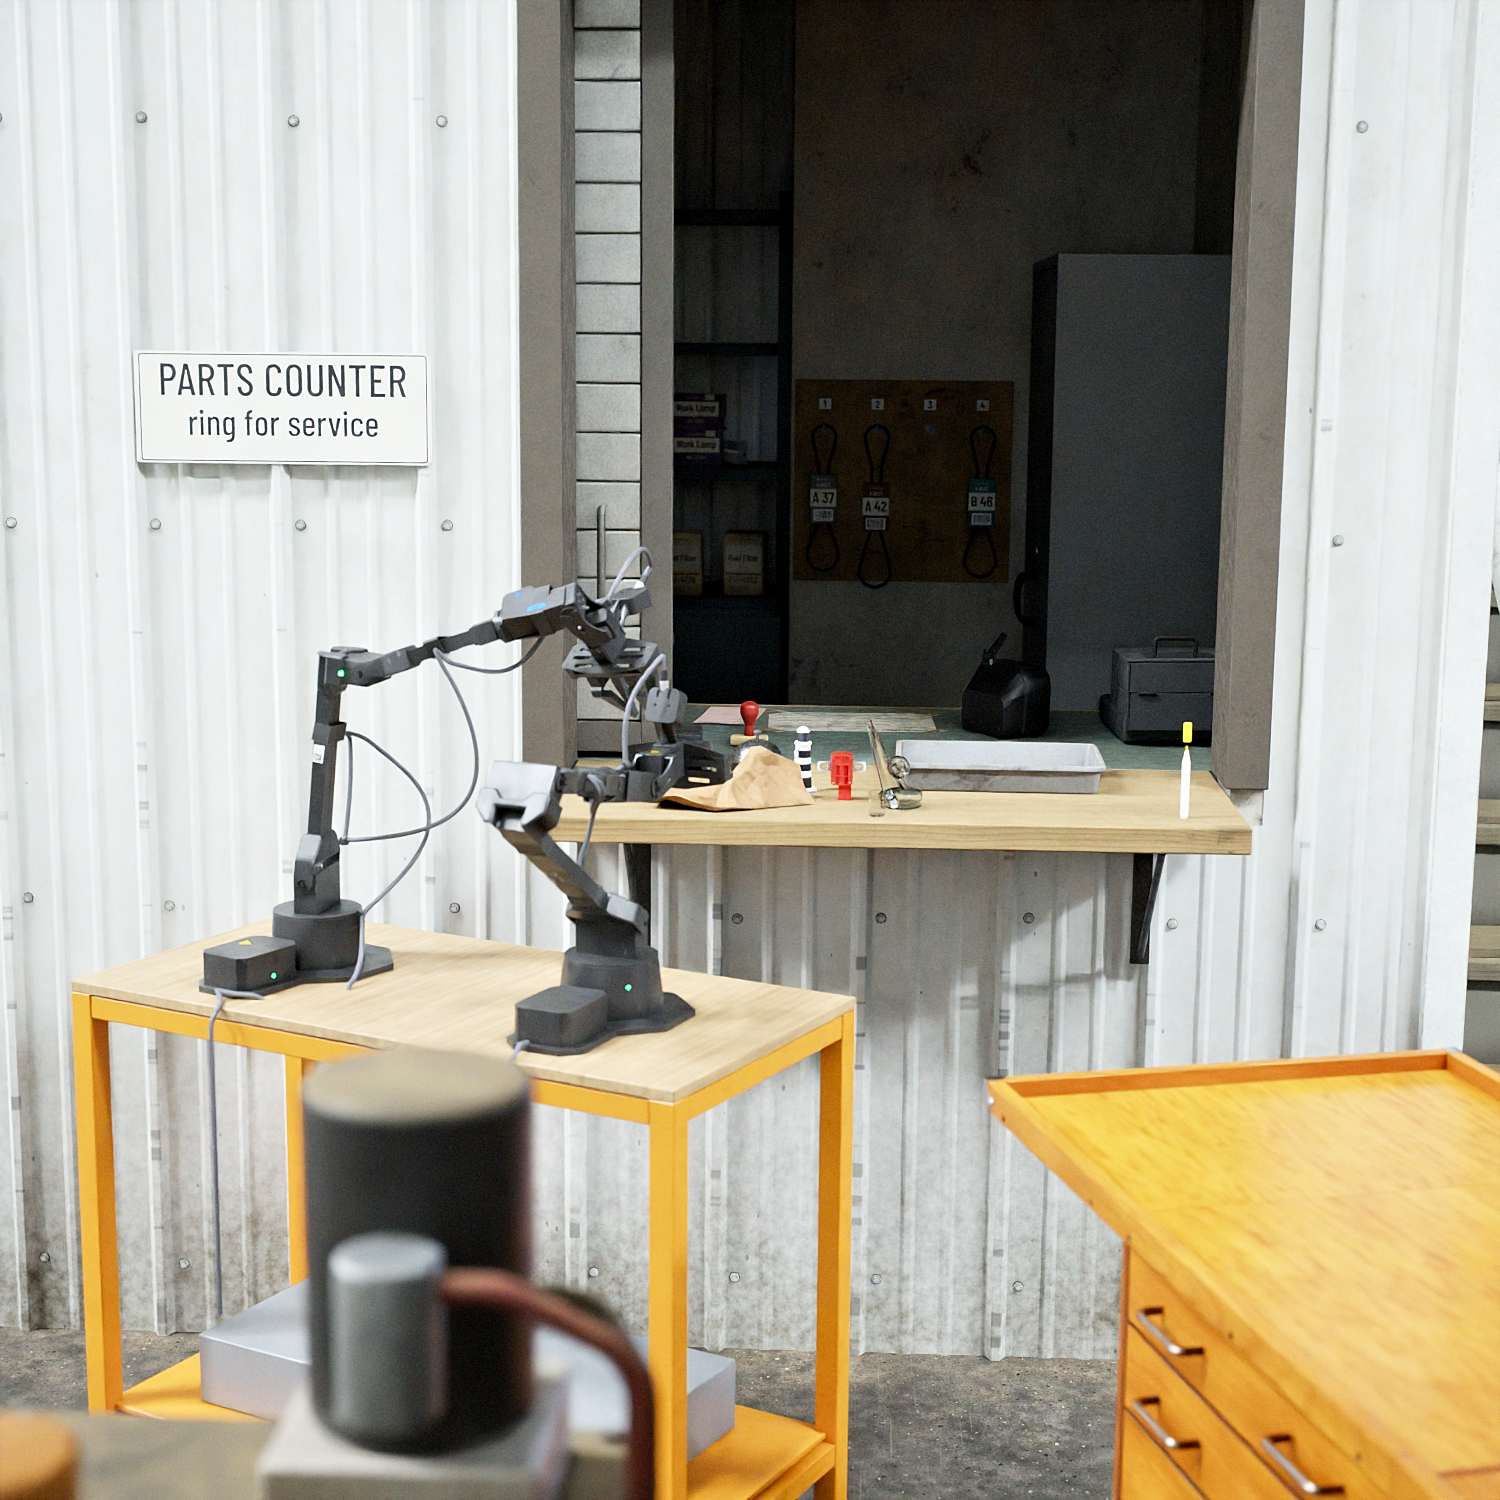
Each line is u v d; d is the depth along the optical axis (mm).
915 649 6185
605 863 3879
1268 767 3770
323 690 3328
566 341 3762
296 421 3758
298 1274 3808
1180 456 5040
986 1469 3592
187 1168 4007
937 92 5943
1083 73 5917
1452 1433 1949
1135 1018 3877
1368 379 3683
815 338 6062
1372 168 3629
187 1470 1234
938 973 3881
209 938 3567
